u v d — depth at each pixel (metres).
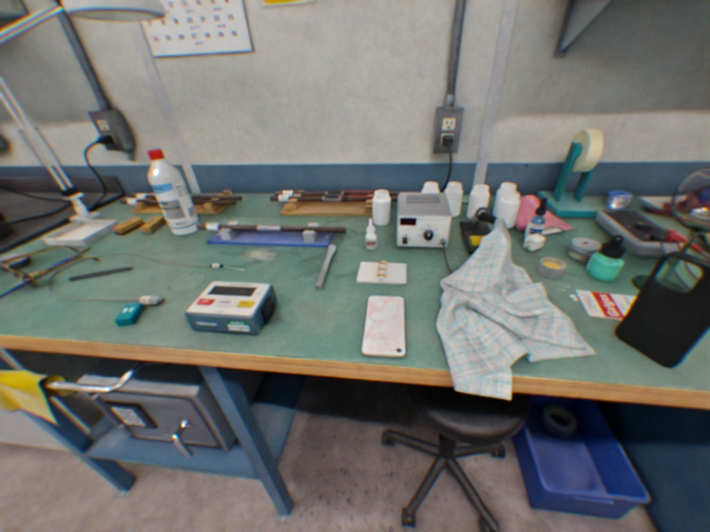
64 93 0.965
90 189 1.140
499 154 0.903
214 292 0.522
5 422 1.094
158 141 1.015
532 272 0.610
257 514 1.029
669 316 0.392
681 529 0.853
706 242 0.673
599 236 0.720
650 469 0.964
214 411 0.827
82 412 1.021
